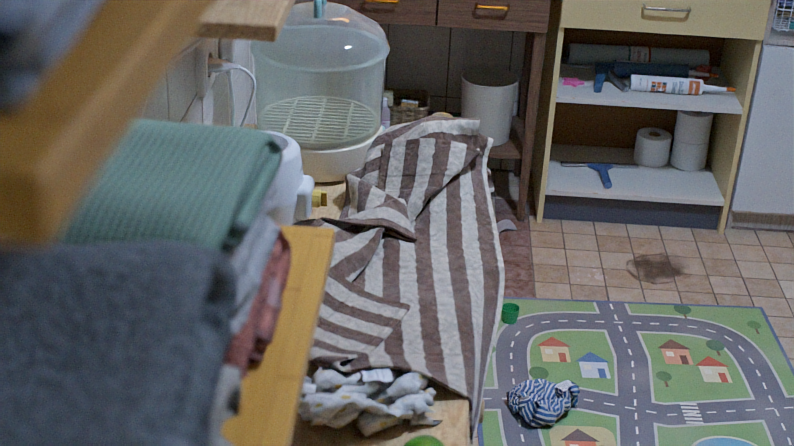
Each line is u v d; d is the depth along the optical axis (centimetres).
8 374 54.3
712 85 352.2
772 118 339.0
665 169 369.3
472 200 174.6
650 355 293.5
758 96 336.0
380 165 177.8
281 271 98.2
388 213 165.9
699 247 347.5
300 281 100.4
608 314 310.3
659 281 328.2
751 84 331.8
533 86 335.8
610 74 348.7
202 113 176.3
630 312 311.7
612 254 341.2
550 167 366.8
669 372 287.1
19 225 27.8
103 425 51.1
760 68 331.9
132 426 50.9
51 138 29.2
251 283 86.2
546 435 262.6
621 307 313.8
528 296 317.8
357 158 184.8
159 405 52.2
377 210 166.0
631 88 343.0
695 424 268.5
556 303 314.2
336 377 131.6
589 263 335.8
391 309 151.0
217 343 63.4
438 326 148.6
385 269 160.5
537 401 261.9
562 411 265.1
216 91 185.4
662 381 283.5
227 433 81.3
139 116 138.9
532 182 383.1
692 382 283.6
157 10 38.9
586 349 294.8
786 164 345.7
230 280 69.1
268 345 91.4
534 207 366.7
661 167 370.5
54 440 50.1
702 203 351.0
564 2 321.9
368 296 153.4
